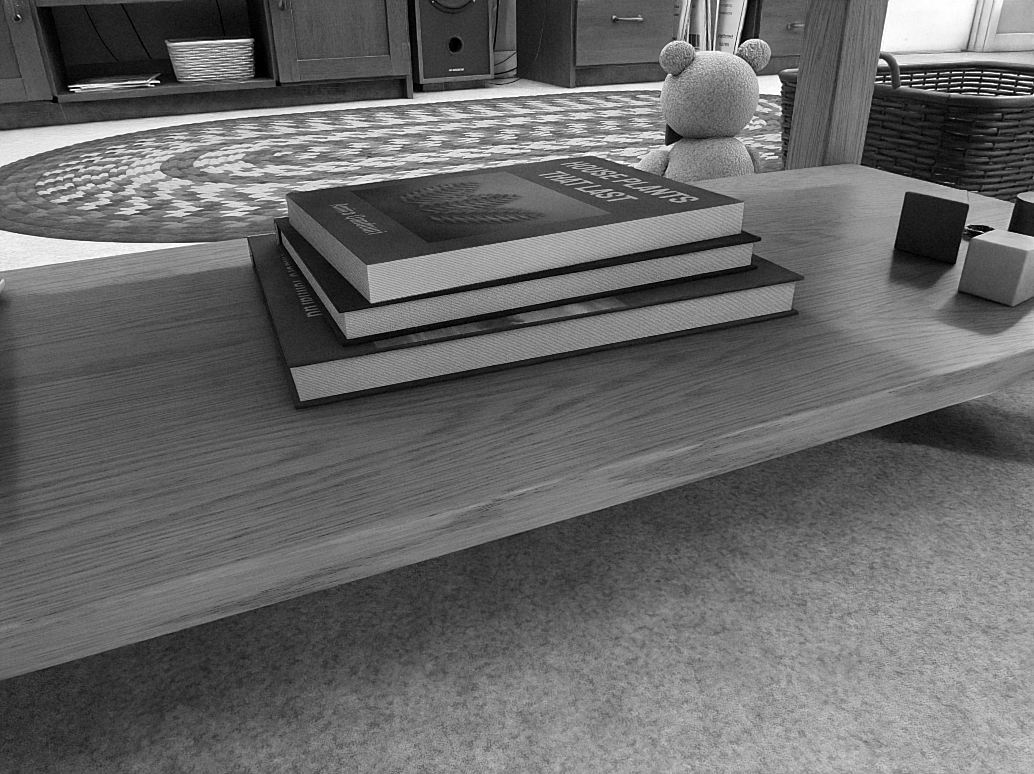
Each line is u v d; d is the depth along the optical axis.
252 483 0.284
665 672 0.376
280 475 0.288
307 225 0.410
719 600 0.420
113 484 0.284
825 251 0.519
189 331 0.413
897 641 0.390
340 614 0.415
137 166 1.499
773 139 1.646
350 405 0.336
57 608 0.226
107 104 2.105
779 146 1.579
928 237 0.500
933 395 0.355
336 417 0.327
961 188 0.815
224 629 0.406
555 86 2.631
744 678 0.372
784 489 0.511
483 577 0.440
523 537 0.471
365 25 2.238
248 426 0.321
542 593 0.427
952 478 0.518
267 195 1.263
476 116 1.996
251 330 0.412
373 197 0.430
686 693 0.364
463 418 0.324
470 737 0.345
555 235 0.363
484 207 0.406
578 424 0.318
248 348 0.391
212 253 0.536
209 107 2.212
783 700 0.359
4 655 0.222
